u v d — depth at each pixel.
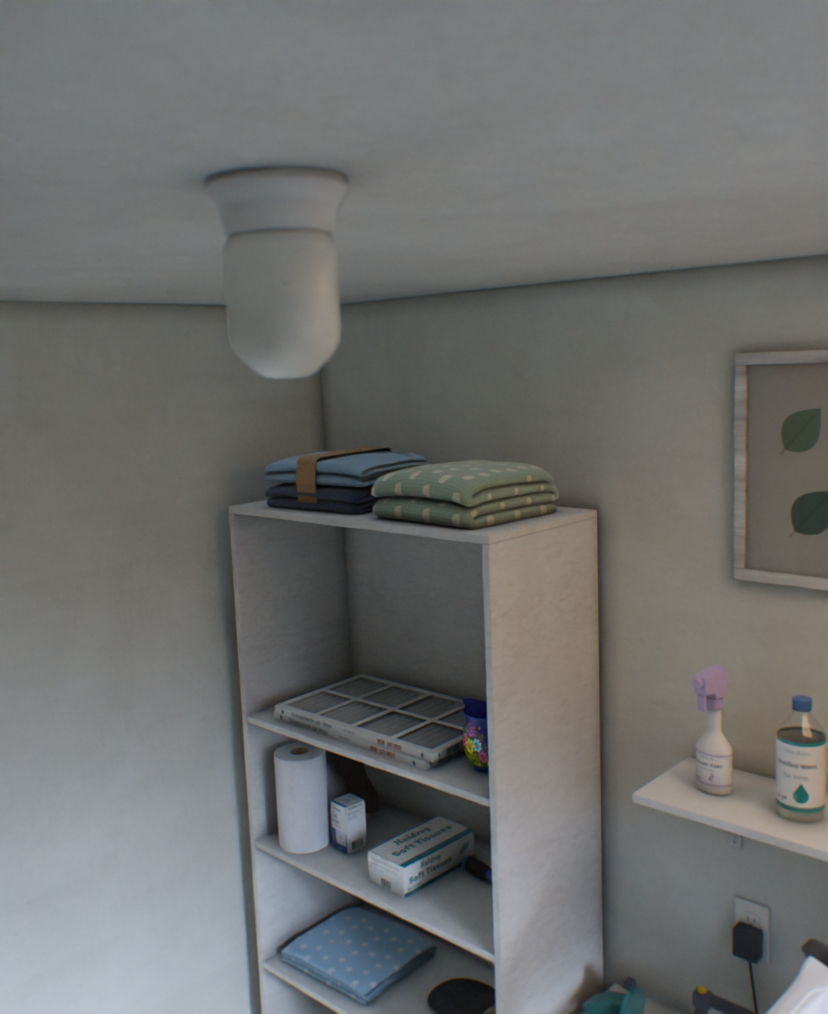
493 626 1.828
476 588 2.304
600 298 2.002
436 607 2.399
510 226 1.176
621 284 1.966
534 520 1.949
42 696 2.095
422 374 2.357
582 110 0.638
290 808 2.352
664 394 1.933
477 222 1.131
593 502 2.077
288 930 2.538
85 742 2.176
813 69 0.565
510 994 1.948
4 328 1.981
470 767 2.036
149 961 2.338
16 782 2.066
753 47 0.520
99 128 0.634
